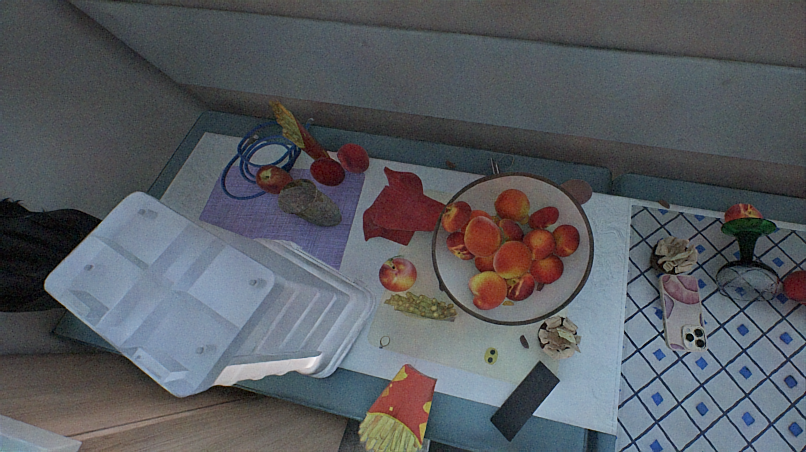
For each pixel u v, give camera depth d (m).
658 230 0.615
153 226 0.376
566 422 0.502
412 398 0.497
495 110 0.611
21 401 0.432
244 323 0.309
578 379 0.525
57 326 0.600
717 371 0.519
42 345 0.622
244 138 0.740
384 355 0.553
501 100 0.581
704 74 0.448
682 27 0.404
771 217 0.617
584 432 0.500
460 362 0.541
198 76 0.704
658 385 0.515
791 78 0.427
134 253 0.364
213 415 0.556
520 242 0.515
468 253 0.536
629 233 0.616
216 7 0.523
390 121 0.737
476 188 0.593
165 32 0.590
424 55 0.518
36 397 0.452
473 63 0.513
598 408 0.507
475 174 0.683
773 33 0.388
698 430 0.489
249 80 0.680
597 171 0.672
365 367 0.547
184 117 0.799
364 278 0.607
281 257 0.502
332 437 0.965
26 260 0.438
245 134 0.756
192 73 0.698
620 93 0.510
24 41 0.539
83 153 0.634
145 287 0.341
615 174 0.756
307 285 0.395
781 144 0.544
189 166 0.728
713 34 0.404
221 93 0.771
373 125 0.768
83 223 0.522
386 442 0.478
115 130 0.675
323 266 0.553
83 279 0.355
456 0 0.430
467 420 0.510
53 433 0.373
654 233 0.613
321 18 0.502
